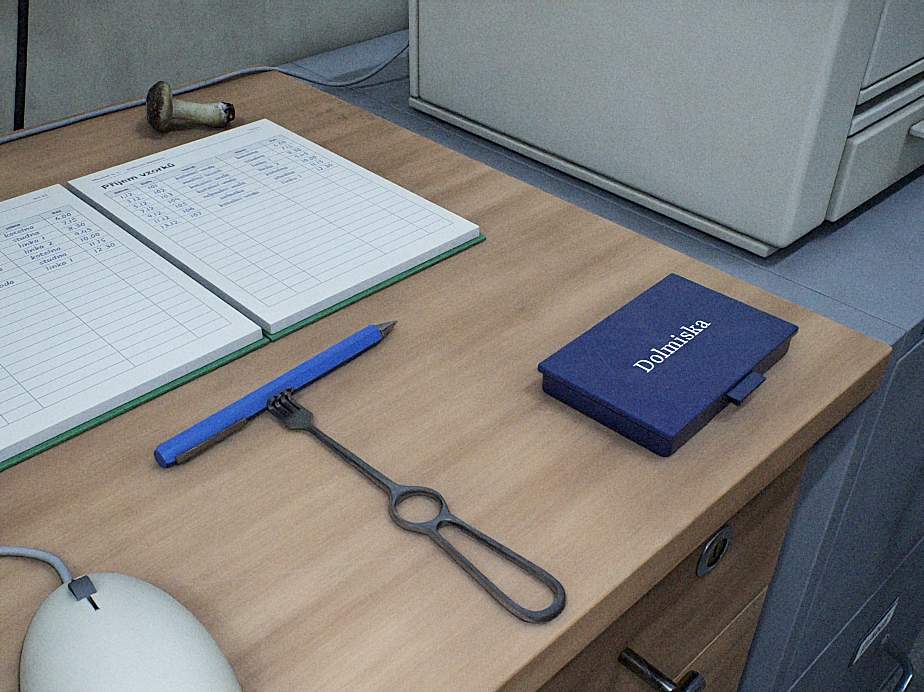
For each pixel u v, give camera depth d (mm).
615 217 654
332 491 397
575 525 384
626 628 450
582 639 360
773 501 528
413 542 376
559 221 586
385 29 950
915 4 569
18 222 554
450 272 536
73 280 506
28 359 451
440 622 345
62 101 755
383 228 557
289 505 391
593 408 432
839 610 775
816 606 706
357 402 444
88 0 736
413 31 752
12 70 719
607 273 538
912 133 639
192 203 577
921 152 677
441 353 475
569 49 648
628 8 602
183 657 296
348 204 579
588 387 430
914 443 697
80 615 304
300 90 747
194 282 507
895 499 737
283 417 429
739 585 553
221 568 364
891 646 997
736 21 554
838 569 704
